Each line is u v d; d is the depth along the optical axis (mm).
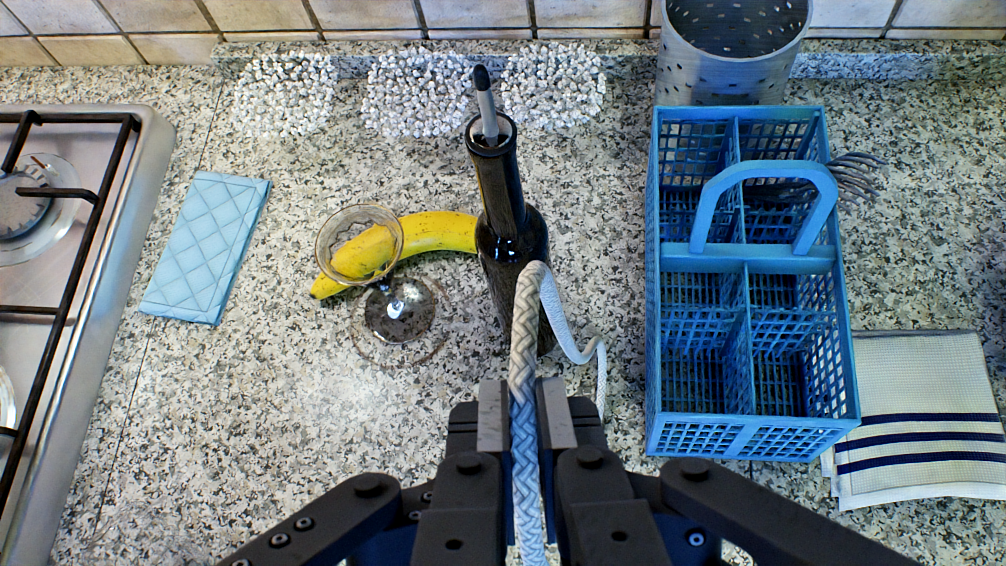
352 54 738
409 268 675
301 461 614
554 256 664
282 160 738
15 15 761
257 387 645
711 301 631
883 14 654
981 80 689
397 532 135
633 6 674
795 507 126
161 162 741
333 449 615
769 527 122
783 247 517
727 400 592
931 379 578
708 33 655
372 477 139
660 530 136
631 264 653
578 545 115
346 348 650
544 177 698
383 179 716
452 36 731
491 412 167
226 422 635
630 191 682
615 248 661
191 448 629
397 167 720
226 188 723
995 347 589
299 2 708
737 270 534
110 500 618
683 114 573
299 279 683
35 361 647
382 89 679
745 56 667
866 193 655
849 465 560
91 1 729
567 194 688
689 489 133
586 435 163
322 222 704
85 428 644
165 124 748
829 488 561
